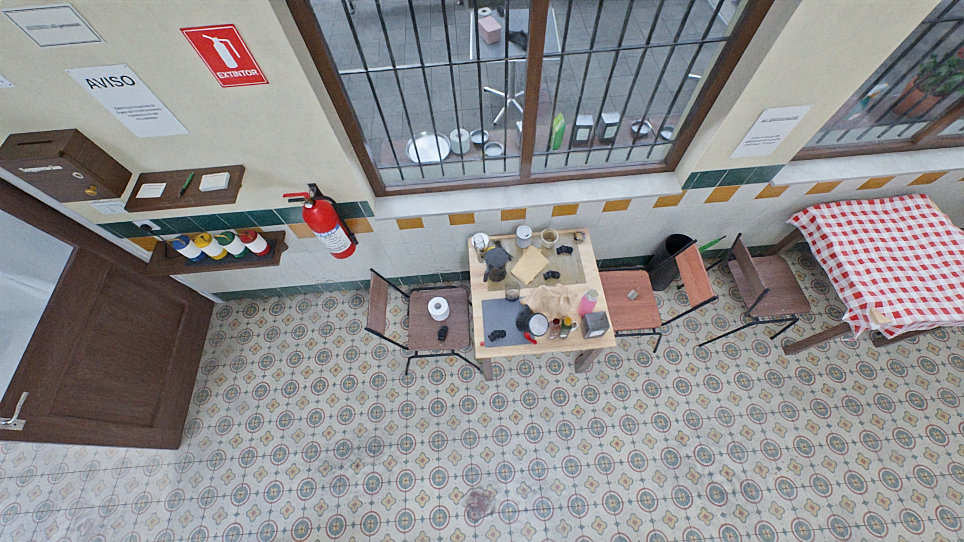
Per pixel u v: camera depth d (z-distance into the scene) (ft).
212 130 5.015
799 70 4.879
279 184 6.010
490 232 7.678
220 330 9.167
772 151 6.147
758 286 6.429
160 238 7.019
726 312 8.828
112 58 4.101
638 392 8.075
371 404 8.197
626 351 8.499
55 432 5.735
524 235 6.790
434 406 8.121
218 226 6.832
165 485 7.627
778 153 6.246
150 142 5.111
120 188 5.342
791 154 6.292
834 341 8.404
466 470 7.520
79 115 4.675
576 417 7.894
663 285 8.839
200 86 4.459
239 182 5.457
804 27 4.376
